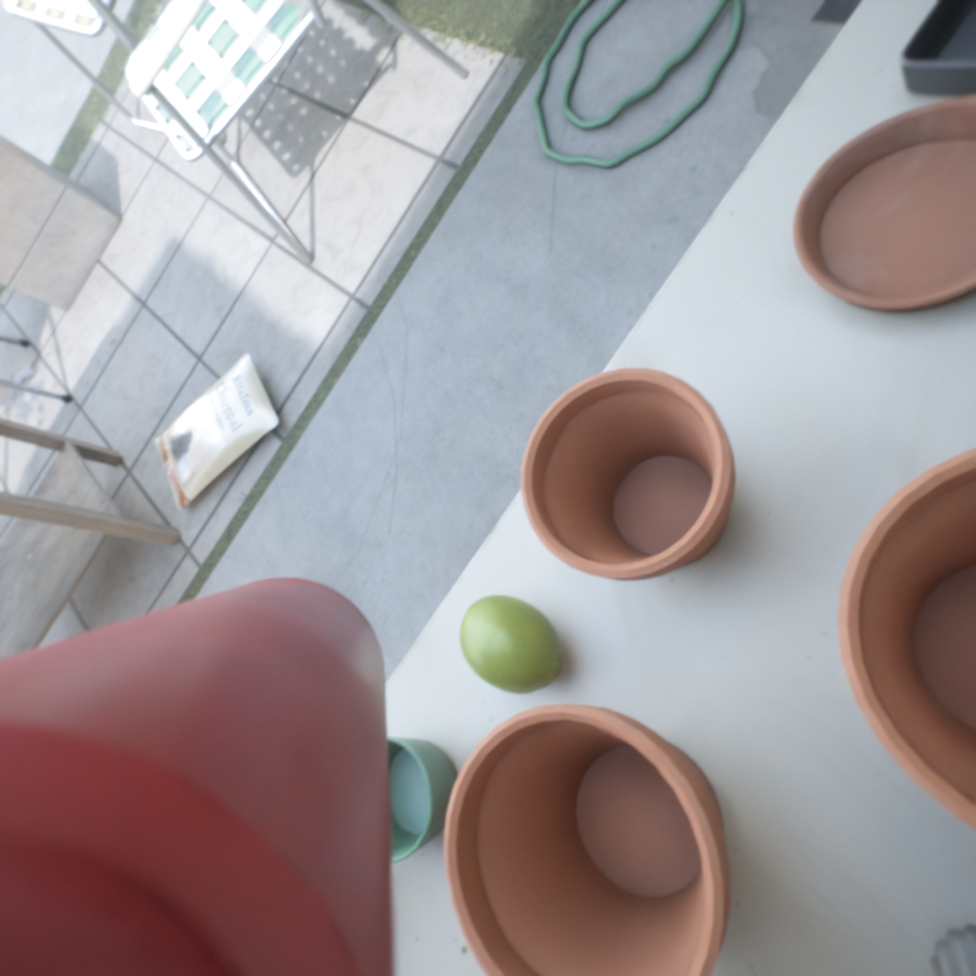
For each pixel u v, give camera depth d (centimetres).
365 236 183.7
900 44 45.2
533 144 162.5
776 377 43.9
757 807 39.0
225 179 221.8
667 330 48.3
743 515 42.9
